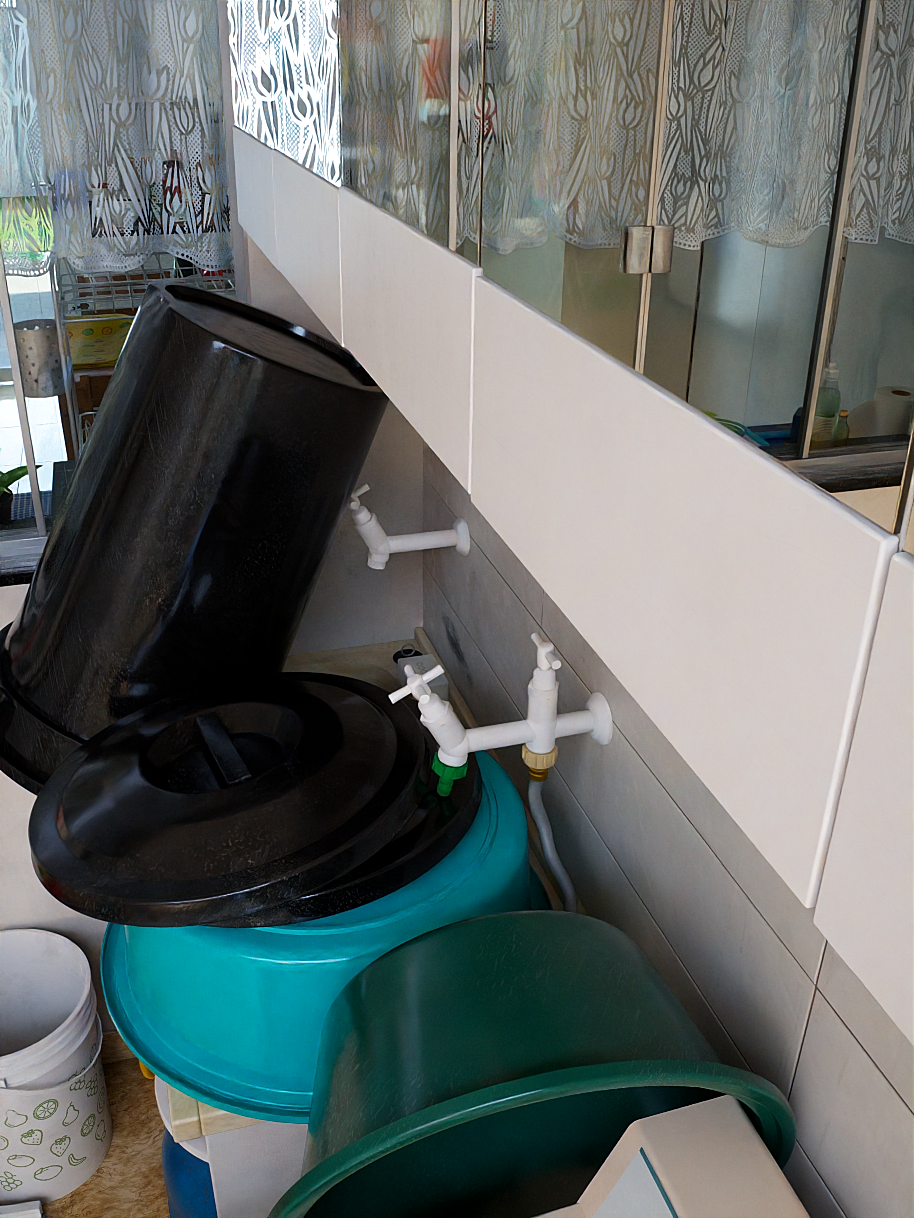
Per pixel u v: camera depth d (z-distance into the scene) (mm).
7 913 1954
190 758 1231
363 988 916
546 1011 829
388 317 776
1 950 1958
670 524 407
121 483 1309
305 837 1072
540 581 547
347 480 1395
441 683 1750
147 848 1072
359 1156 750
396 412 1758
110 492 1319
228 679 1403
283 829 1075
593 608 487
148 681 1371
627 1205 855
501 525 595
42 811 1183
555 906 1364
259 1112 1079
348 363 1504
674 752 1051
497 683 1566
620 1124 1062
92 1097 1900
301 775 1133
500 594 1502
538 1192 1060
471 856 1169
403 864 1098
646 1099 1049
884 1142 791
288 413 1286
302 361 1378
